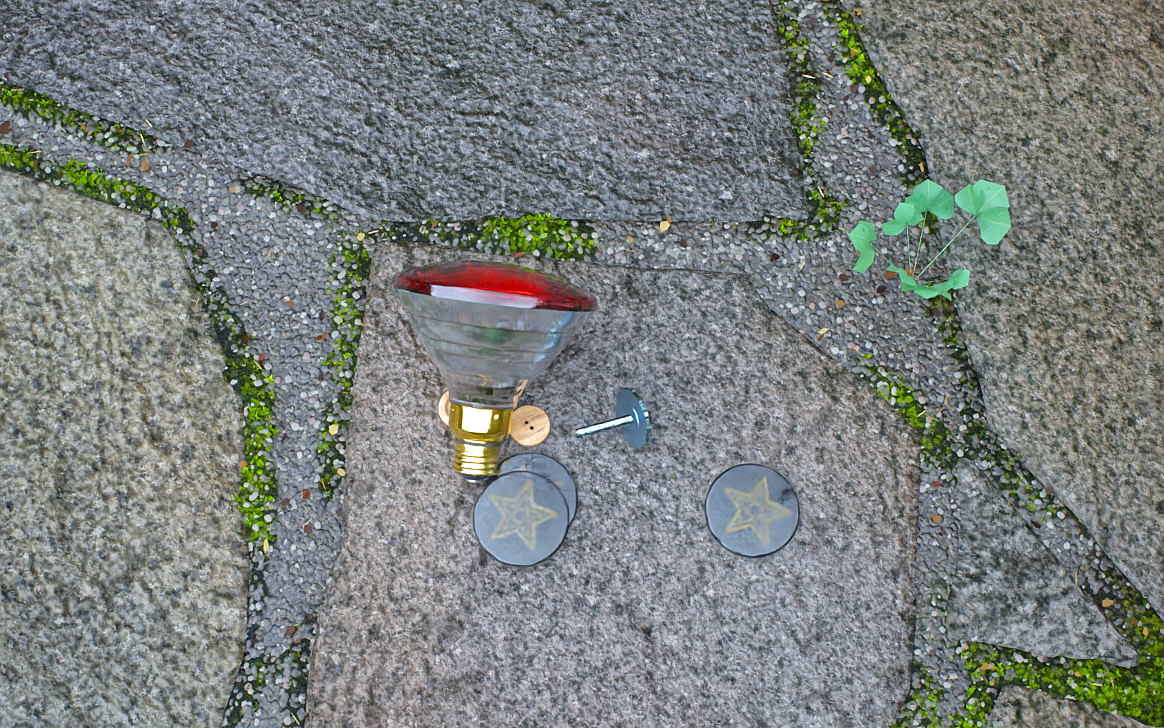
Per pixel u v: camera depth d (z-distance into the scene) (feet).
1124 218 3.275
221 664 2.950
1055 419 3.126
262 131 3.309
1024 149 3.323
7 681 2.934
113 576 3.000
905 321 3.196
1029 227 3.263
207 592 2.993
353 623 2.975
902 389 3.126
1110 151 3.326
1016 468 3.094
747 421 3.116
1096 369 3.163
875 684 2.951
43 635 2.963
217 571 3.007
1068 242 3.254
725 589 3.006
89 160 3.289
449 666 2.951
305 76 3.353
